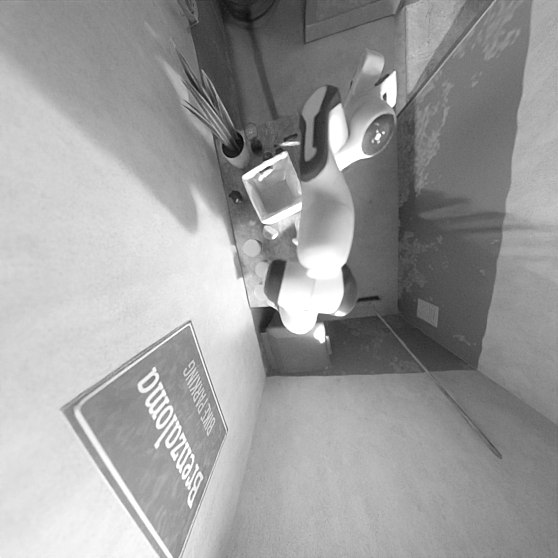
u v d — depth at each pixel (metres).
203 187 0.678
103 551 0.222
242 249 0.961
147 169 0.404
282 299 0.284
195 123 0.670
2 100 0.190
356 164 1.456
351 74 1.287
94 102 0.296
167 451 0.346
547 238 0.600
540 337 0.652
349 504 0.537
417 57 1.193
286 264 0.289
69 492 0.202
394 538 0.456
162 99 0.485
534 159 0.603
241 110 1.482
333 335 1.585
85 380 0.237
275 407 0.949
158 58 0.486
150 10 0.472
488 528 0.440
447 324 1.118
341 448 0.699
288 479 0.627
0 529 0.152
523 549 0.400
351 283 0.262
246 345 0.921
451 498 0.507
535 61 0.558
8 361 0.174
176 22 0.609
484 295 0.855
